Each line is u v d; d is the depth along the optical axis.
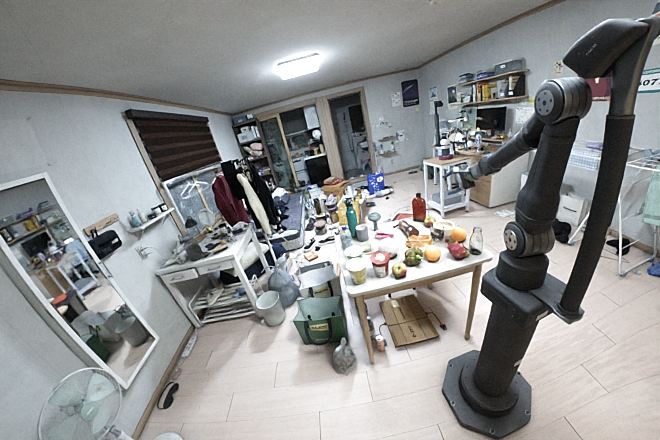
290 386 1.299
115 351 1.097
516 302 0.591
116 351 1.103
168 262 1.706
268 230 2.155
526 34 1.886
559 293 0.551
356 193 3.689
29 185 0.837
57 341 0.877
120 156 1.593
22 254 0.756
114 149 1.544
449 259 1.030
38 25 0.607
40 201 0.885
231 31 1.327
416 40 2.453
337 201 4.003
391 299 1.723
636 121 1.147
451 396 0.984
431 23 1.950
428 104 4.354
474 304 1.128
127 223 1.546
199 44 1.361
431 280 1.047
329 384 1.258
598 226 0.377
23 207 0.796
